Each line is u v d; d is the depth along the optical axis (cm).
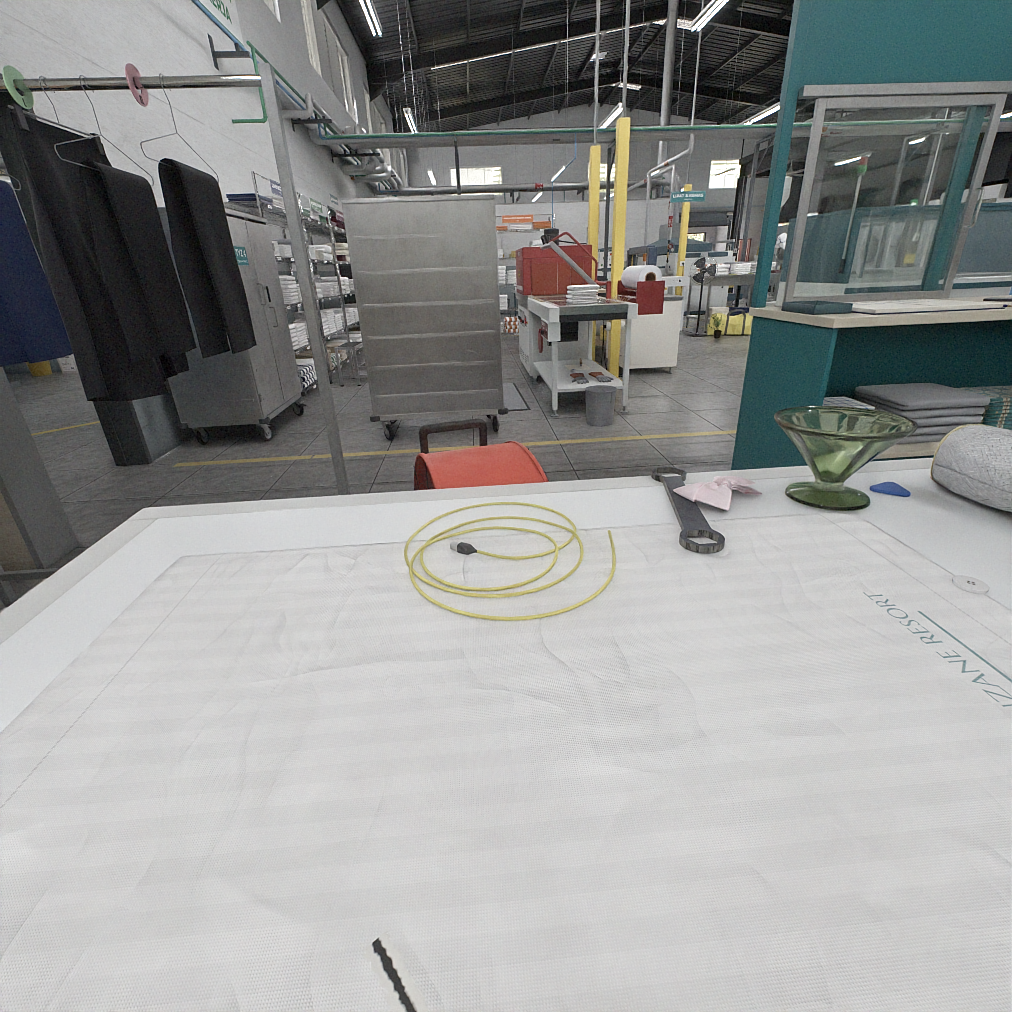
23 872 26.0
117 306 147.0
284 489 302.8
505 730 33.0
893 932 22.4
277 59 667.6
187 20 446.0
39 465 227.5
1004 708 33.1
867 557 50.2
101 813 28.8
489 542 56.0
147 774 31.0
